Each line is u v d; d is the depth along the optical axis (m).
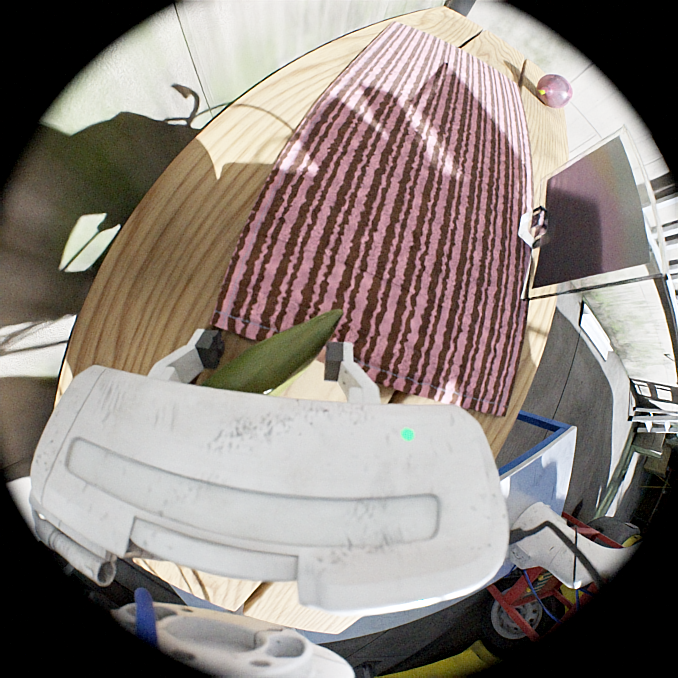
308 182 0.158
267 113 0.159
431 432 0.084
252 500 0.061
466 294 0.173
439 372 0.168
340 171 0.162
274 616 0.142
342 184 0.162
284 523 0.057
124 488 0.051
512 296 0.181
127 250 0.140
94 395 0.070
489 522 0.052
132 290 0.141
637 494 1.587
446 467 0.073
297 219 0.156
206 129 0.151
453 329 0.171
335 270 0.159
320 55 0.169
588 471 1.181
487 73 0.205
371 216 0.164
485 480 0.065
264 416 0.082
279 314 0.153
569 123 0.452
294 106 0.163
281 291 0.154
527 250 0.187
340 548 0.051
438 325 0.169
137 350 0.140
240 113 0.155
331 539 0.055
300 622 0.146
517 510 0.382
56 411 0.058
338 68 0.171
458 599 0.359
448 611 0.963
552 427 0.482
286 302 0.154
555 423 0.479
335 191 0.161
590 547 0.197
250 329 0.150
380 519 0.061
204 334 0.124
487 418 0.178
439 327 0.169
